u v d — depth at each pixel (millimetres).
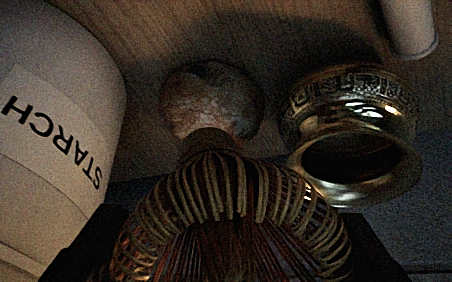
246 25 320
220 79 339
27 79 270
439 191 399
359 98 278
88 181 292
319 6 299
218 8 311
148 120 431
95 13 330
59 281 72
